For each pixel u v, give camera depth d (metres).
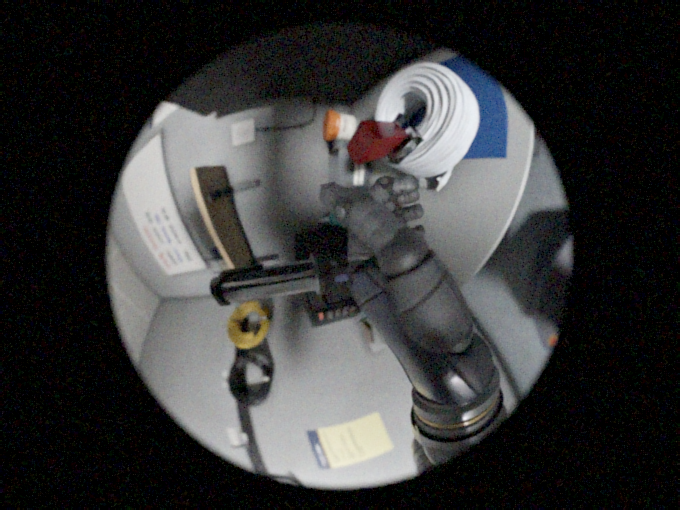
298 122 0.262
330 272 0.156
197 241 0.358
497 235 0.065
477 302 0.489
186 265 0.371
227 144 0.216
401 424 0.162
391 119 0.108
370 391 0.306
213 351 0.315
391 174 0.210
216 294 0.108
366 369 0.386
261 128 0.234
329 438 0.138
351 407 0.254
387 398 0.272
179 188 0.197
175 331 0.269
